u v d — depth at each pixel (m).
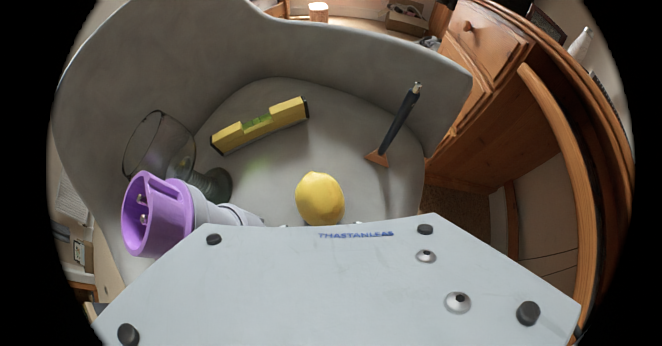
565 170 0.234
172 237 0.050
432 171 0.644
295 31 0.246
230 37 0.230
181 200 0.065
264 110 0.274
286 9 1.216
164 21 0.096
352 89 0.293
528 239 0.377
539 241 0.310
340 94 0.298
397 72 0.229
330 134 0.254
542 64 0.119
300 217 0.201
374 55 0.232
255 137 0.240
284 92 0.297
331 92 0.299
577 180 0.058
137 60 0.089
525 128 0.281
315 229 0.059
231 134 0.206
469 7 0.255
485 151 0.437
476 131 0.377
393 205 0.215
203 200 0.081
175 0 0.086
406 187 0.227
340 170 0.230
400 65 0.222
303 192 0.165
